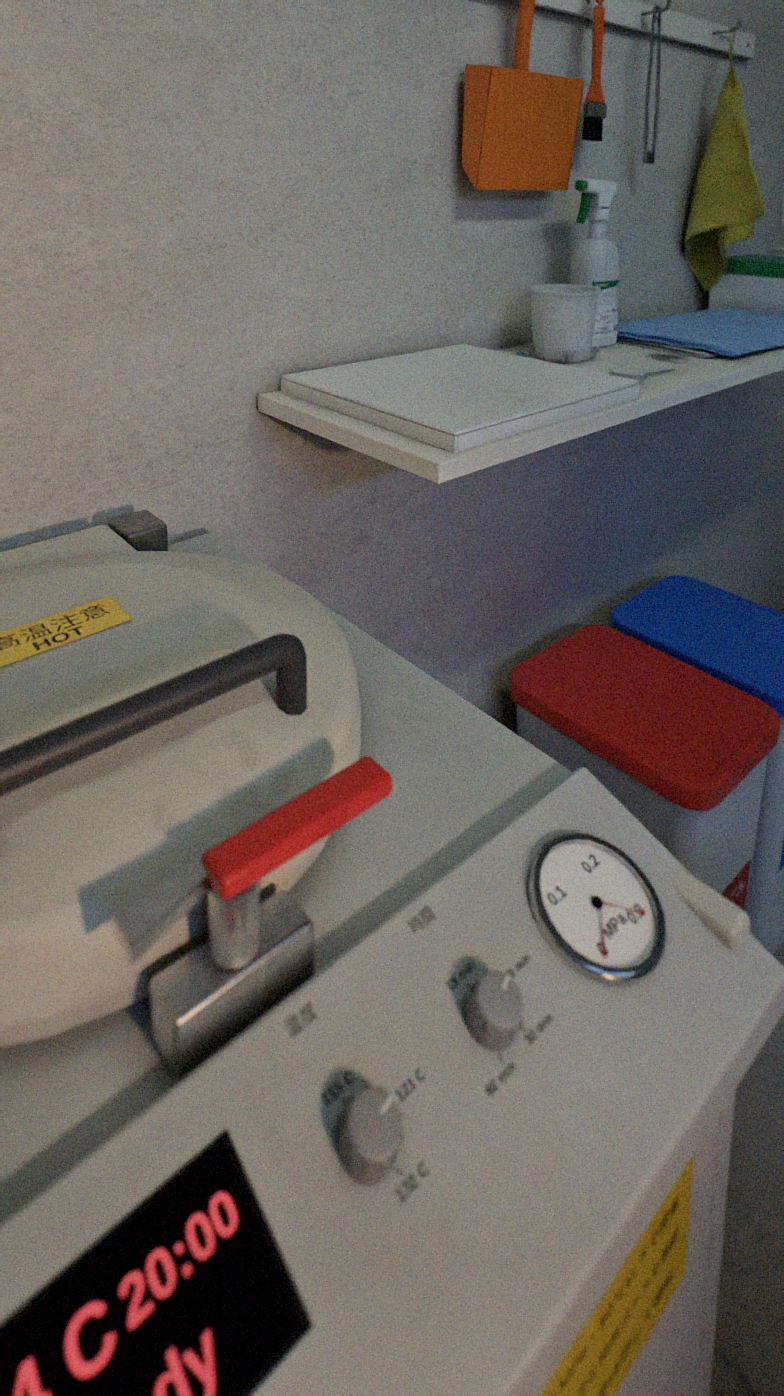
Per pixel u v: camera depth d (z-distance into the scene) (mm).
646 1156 321
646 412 900
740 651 1273
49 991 330
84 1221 275
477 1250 287
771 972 398
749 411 1785
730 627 1343
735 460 1767
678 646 1283
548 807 457
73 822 369
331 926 392
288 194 908
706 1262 427
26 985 327
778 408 1888
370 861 430
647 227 1416
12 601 556
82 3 735
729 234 1431
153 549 733
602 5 1226
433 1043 342
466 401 806
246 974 339
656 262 1450
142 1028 344
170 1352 252
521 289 1204
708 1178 414
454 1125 318
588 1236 297
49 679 466
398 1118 305
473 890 405
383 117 987
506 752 515
